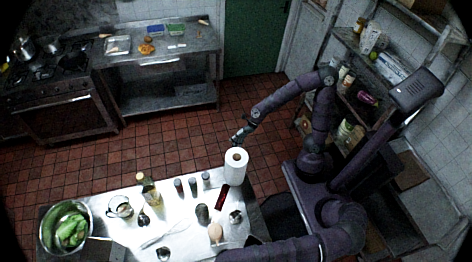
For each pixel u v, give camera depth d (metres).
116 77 2.608
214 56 2.862
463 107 1.176
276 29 2.828
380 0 1.584
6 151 2.146
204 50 2.040
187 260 0.977
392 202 1.662
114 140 2.397
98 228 1.017
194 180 1.117
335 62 1.858
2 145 2.183
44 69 1.725
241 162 1.066
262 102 1.023
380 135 0.773
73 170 2.122
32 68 1.765
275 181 2.256
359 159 0.902
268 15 2.639
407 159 1.502
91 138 2.384
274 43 2.995
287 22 2.784
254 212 1.145
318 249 0.517
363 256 1.702
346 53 2.116
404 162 1.483
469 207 1.179
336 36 1.641
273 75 3.362
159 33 2.118
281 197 1.887
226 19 2.524
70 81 1.715
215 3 2.328
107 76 2.242
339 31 1.676
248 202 1.176
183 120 2.659
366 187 1.025
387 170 0.887
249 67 3.196
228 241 1.046
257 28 2.737
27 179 1.990
